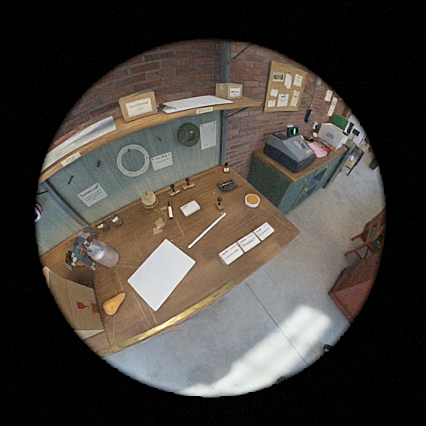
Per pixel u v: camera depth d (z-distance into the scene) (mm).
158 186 927
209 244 713
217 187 952
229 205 859
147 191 834
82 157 520
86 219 748
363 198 2140
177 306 545
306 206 2006
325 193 2184
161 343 1069
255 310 1248
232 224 780
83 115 425
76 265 624
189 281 608
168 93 582
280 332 1100
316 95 1092
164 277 605
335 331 996
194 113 472
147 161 716
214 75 611
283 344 1026
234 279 610
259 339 1082
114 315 502
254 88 777
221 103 498
